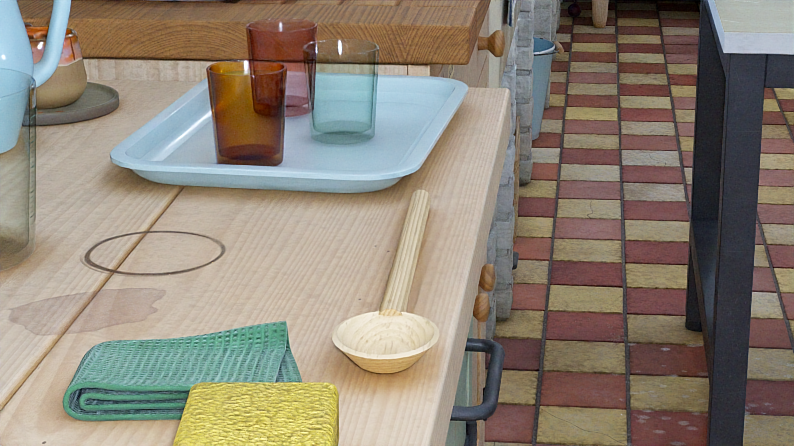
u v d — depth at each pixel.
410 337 0.880
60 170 1.215
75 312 0.947
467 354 1.484
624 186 4.231
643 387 3.034
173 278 0.995
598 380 3.065
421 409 0.816
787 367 3.120
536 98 4.595
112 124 1.340
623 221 3.969
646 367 3.121
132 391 0.808
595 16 6.118
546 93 4.656
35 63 1.284
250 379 0.809
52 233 1.077
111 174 1.205
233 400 0.732
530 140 4.209
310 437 0.696
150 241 1.061
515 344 3.231
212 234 1.074
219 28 1.533
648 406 2.955
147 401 0.807
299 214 1.113
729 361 2.523
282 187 1.158
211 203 1.137
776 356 3.171
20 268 1.013
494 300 3.258
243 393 0.739
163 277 0.997
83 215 1.113
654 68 5.500
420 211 1.071
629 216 3.996
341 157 1.233
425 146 1.196
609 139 4.661
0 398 0.832
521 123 4.182
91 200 1.145
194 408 0.724
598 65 5.549
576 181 4.275
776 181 4.269
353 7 1.591
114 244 1.056
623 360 3.154
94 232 1.079
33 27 1.396
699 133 3.176
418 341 0.872
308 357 0.879
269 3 1.615
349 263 1.020
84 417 0.803
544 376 3.084
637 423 2.888
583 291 3.508
